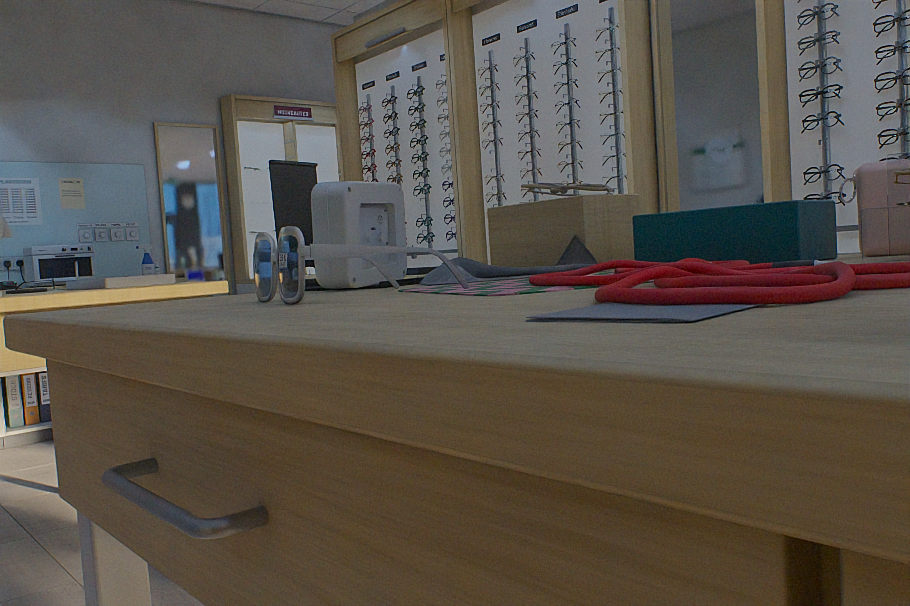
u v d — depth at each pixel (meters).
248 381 0.355
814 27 2.475
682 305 0.331
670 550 0.212
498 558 0.266
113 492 0.605
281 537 0.390
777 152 2.518
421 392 0.256
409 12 3.828
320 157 6.336
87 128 5.223
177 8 5.613
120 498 0.592
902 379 0.151
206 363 0.390
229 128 5.731
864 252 0.792
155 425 0.518
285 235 0.607
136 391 0.541
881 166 0.778
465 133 3.641
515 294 0.528
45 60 5.058
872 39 2.349
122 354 0.490
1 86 4.897
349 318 0.412
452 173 3.837
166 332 0.433
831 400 0.154
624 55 2.878
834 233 0.799
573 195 1.013
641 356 0.205
